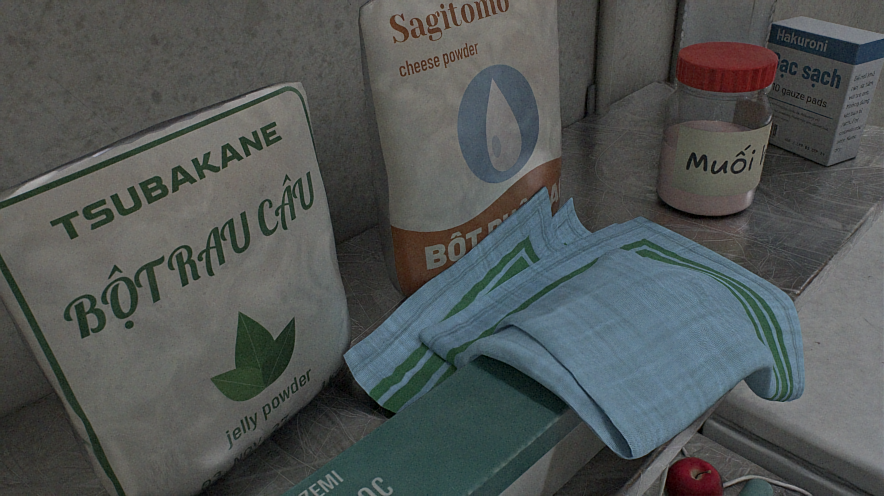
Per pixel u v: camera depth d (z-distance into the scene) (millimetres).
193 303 267
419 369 367
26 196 220
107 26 333
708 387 288
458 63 357
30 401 371
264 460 323
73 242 232
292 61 414
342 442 330
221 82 386
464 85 362
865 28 1260
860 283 1322
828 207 492
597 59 646
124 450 262
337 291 337
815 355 1159
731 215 490
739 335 309
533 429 265
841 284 1323
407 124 347
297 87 303
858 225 470
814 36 522
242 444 306
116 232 242
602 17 622
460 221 386
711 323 311
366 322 409
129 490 272
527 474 269
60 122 333
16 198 218
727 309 327
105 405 251
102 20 330
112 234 241
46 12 312
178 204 259
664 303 318
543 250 450
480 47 365
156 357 258
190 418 277
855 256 1401
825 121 534
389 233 386
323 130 449
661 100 691
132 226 246
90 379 245
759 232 468
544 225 443
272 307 296
